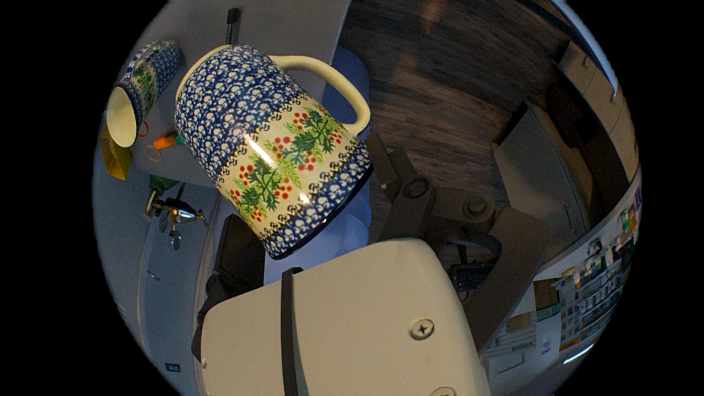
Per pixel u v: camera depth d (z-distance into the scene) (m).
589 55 0.252
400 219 0.083
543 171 1.048
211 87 0.102
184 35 0.180
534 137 1.127
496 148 1.501
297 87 0.130
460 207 0.082
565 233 0.849
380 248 0.071
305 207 0.117
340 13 0.198
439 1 0.841
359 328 0.054
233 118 0.106
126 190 0.497
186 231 1.243
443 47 1.044
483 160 1.673
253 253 0.138
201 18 0.170
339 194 0.119
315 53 0.234
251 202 0.118
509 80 1.142
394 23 0.959
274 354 0.056
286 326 0.060
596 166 1.060
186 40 0.188
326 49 0.231
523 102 1.246
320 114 0.130
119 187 0.445
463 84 1.207
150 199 0.513
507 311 0.055
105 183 0.340
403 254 0.066
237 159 0.111
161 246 0.904
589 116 0.927
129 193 0.521
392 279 0.062
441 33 0.982
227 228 0.128
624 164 0.494
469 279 2.218
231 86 0.105
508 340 2.795
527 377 3.383
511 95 1.221
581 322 2.564
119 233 0.444
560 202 0.912
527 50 0.960
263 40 0.215
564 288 3.455
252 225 0.130
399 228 0.081
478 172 1.777
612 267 2.241
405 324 0.051
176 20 0.154
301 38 0.218
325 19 0.202
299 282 0.074
